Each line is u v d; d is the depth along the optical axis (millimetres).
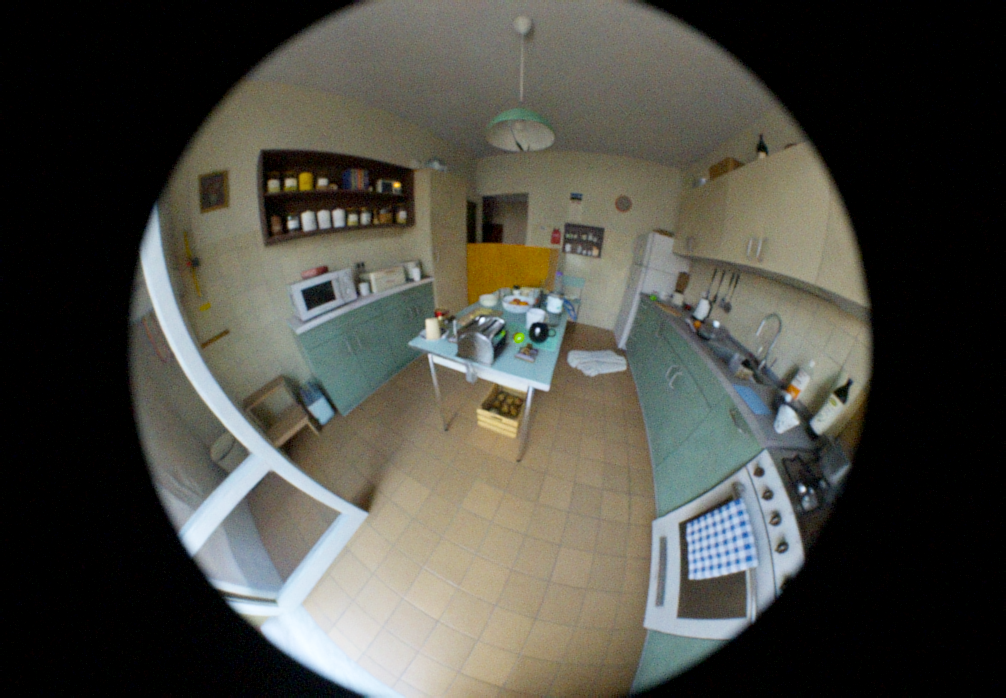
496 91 828
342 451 1000
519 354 770
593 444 1203
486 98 925
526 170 2251
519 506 858
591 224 2337
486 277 2362
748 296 697
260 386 773
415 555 572
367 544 553
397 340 1674
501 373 711
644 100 550
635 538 601
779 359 413
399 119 1041
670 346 1131
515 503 874
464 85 731
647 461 1018
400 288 1518
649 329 1578
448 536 689
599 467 1041
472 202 2547
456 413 1448
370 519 677
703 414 626
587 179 2011
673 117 573
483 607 387
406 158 1393
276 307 841
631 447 1141
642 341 1710
